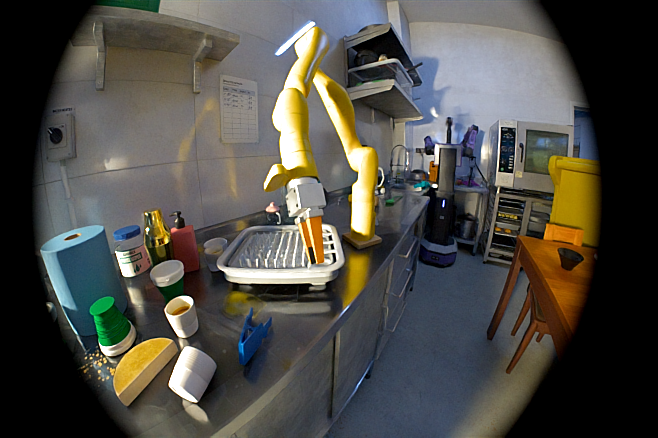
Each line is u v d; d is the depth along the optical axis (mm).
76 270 220
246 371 266
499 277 1616
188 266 536
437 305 1453
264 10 845
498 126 1613
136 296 391
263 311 410
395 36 1253
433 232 2067
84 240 247
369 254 660
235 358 288
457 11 1832
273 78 977
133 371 188
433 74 2543
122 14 295
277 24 928
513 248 1662
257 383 247
